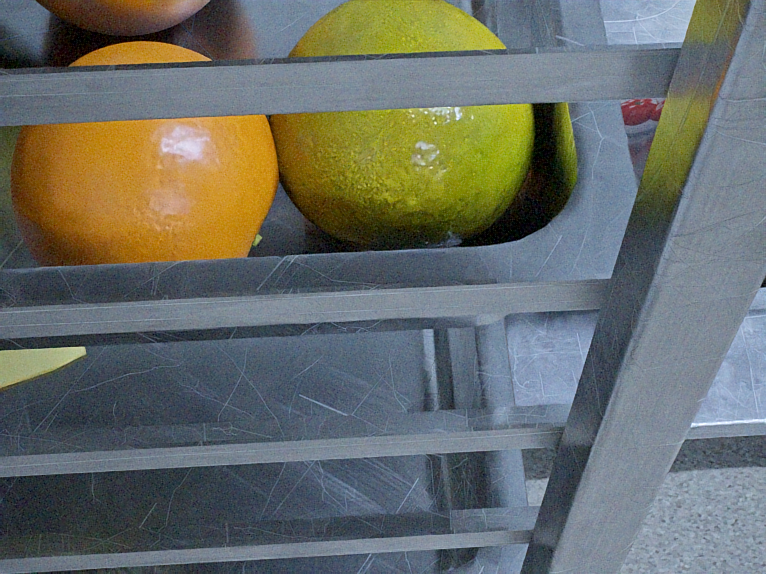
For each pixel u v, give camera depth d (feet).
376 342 2.290
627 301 1.019
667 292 0.952
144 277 1.136
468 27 1.249
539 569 1.511
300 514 2.130
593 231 1.167
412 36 1.211
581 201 1.183
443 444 1.349
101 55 1.224
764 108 0.778
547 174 1.289
